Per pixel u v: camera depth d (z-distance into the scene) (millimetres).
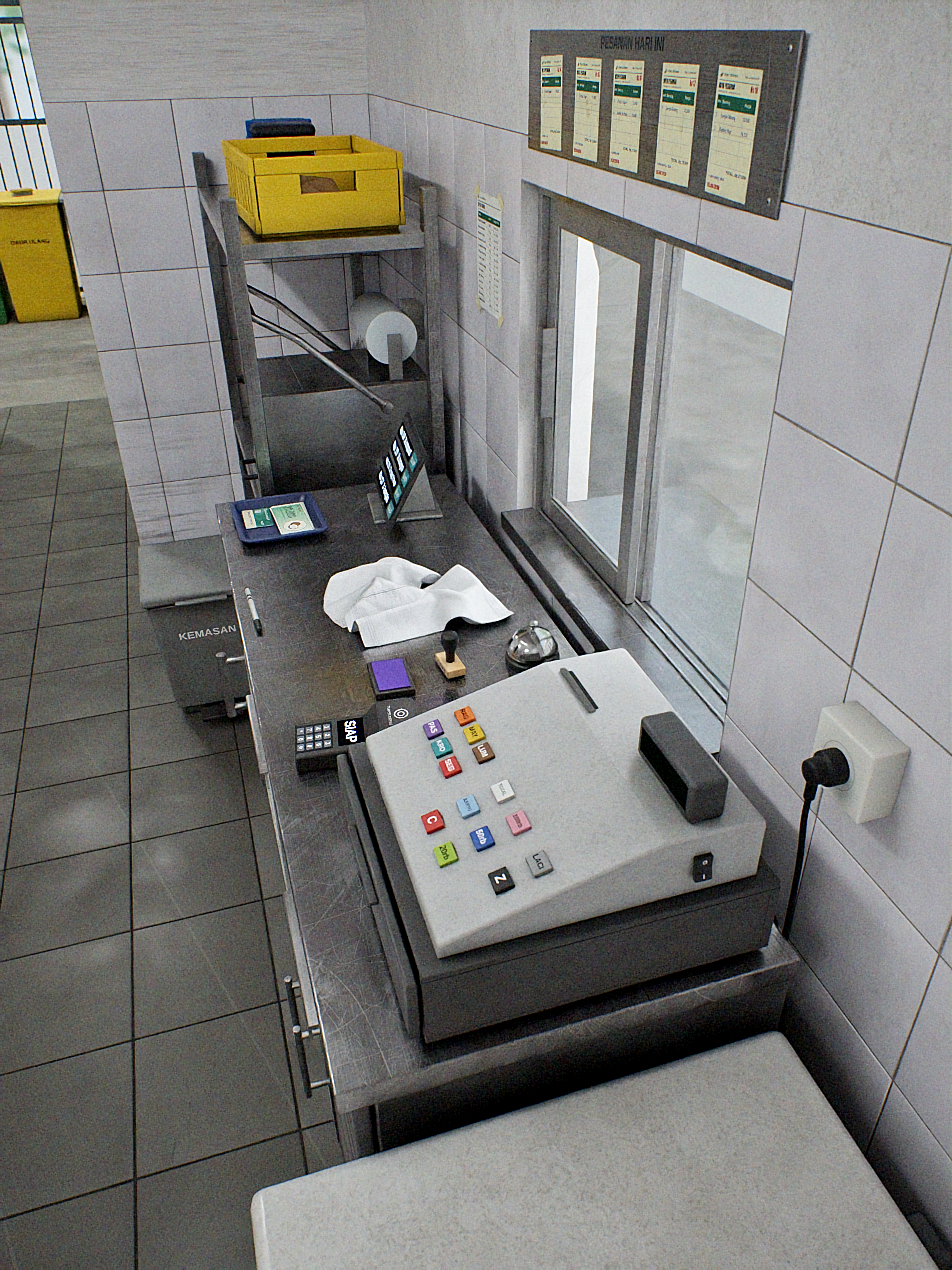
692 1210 880
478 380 2016
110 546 3892
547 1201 887
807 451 974
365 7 2406
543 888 914
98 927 2242
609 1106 965
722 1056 1011
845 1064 1103
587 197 1363
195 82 2398
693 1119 953
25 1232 1674
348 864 1151
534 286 1693
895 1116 1026
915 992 957
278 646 1558
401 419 2171
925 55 750
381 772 1100
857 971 1048
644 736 1003
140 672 3128
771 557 1071
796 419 983
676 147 1105
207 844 2467
